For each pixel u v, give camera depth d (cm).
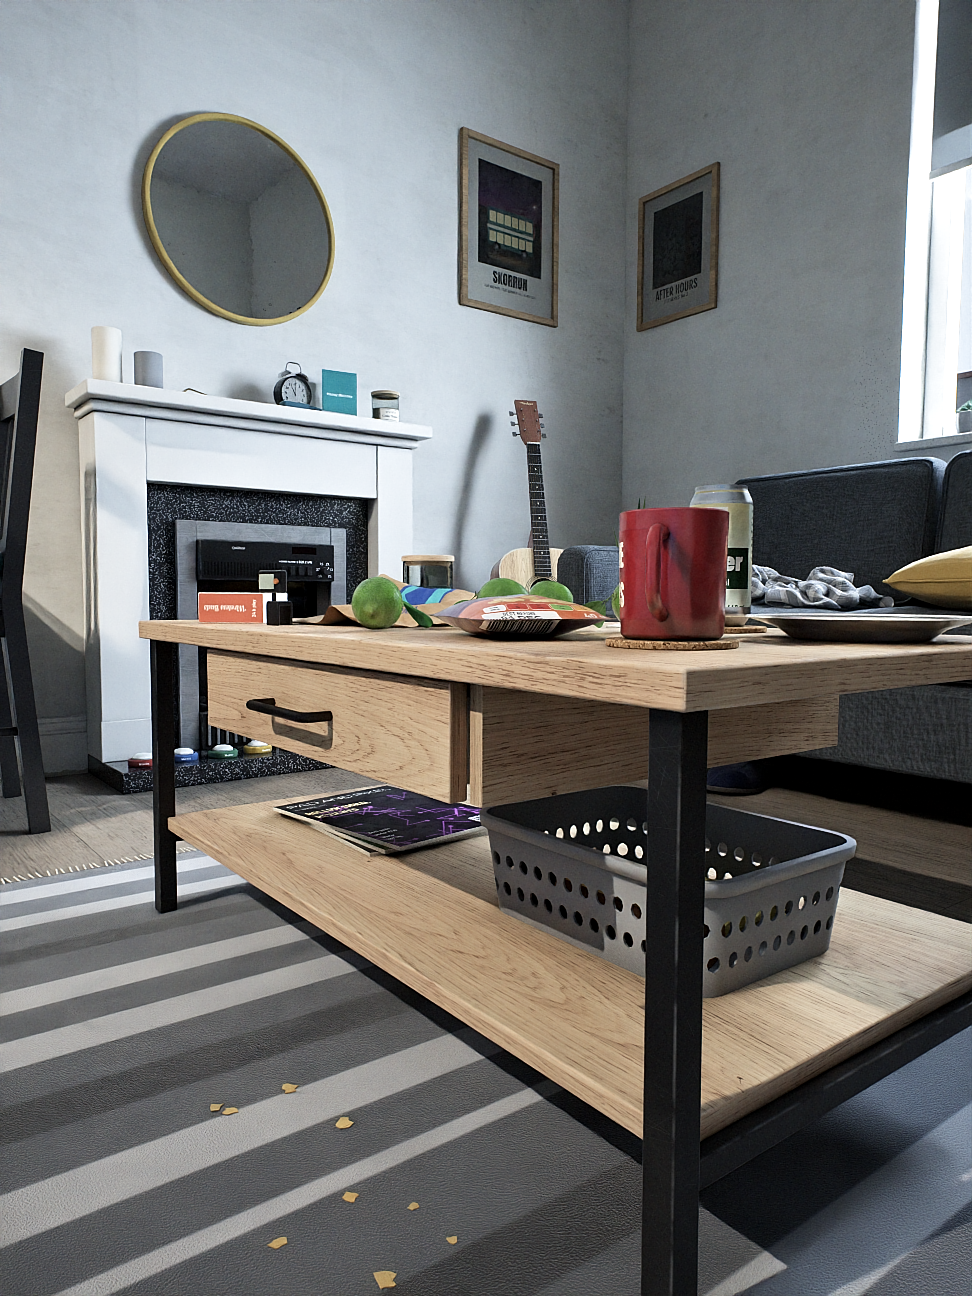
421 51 282.2
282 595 124.0
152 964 111.0
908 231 255.7
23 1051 90.0
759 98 291.8
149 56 233.5
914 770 169.9
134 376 222.2
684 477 322.0
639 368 337.2
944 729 165.0
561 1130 77.0
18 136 216.4
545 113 313.5
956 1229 65.4
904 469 224.3
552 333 321.1
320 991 103.6
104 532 216.8
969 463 211.4
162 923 124.8
